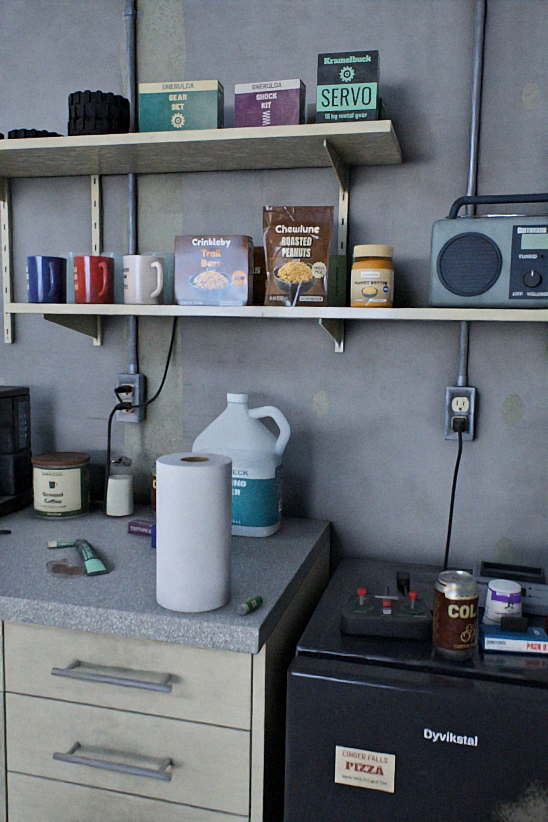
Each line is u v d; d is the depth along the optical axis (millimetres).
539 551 1507
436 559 1563
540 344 1462
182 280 1390
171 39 1583
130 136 1348
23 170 1614
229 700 1101
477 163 1454
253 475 1452
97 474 1747
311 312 1299
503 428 1498
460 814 1011
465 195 1466
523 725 975
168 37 1584
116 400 1669
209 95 1374
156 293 1402
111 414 1580
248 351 1617
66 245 1701
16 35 1674
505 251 1282
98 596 1143
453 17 1436
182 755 1132
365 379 1558
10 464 1613
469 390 1467
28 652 1183
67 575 1234
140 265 1407
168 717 1135
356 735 1037
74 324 1586
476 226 1292
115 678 1100
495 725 985
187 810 1141
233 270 1369
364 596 1232
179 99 1386
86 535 1465
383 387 1551
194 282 1385
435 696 1001
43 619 1122
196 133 1316
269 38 1530
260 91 1349
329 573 1627
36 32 1661
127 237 1660
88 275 1436
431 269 1327
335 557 1619
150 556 1341
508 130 1433
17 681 1195
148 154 1434
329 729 1046
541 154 1423
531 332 1463
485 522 1528
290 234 1347
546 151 1420
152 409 1691
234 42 1550
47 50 1659
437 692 1002
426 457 1544
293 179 1550
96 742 1169
